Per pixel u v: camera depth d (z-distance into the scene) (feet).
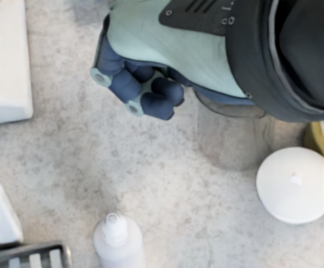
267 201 2.186
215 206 2.341
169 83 1.483
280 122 2.446
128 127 2.466
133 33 1.296
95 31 2.623
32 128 2.483
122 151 2.433
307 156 2.232
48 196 2.383
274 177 2.206
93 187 2.387
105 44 1.374
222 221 2.320
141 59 1.308
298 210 2.166
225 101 1.233
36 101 2.523
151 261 2.281
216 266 2.265
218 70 1.201
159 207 2.349
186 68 1.240
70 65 2.572
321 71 1.042
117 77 1.453
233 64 1.156
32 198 2.383
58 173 2.413
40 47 2.607
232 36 1.149
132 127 2.466
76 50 2.595
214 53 1.206
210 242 2.295
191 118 2.468
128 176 2.396
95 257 2.295
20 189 2.397
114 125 2.472
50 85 2.545
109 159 2.424
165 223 2.327
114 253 2.082
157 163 2.410
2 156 2.447
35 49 2.605
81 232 2.329
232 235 2.301
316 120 1.168
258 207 2.333
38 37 2.624
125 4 1.328
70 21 2.644
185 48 1.237
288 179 2.197
